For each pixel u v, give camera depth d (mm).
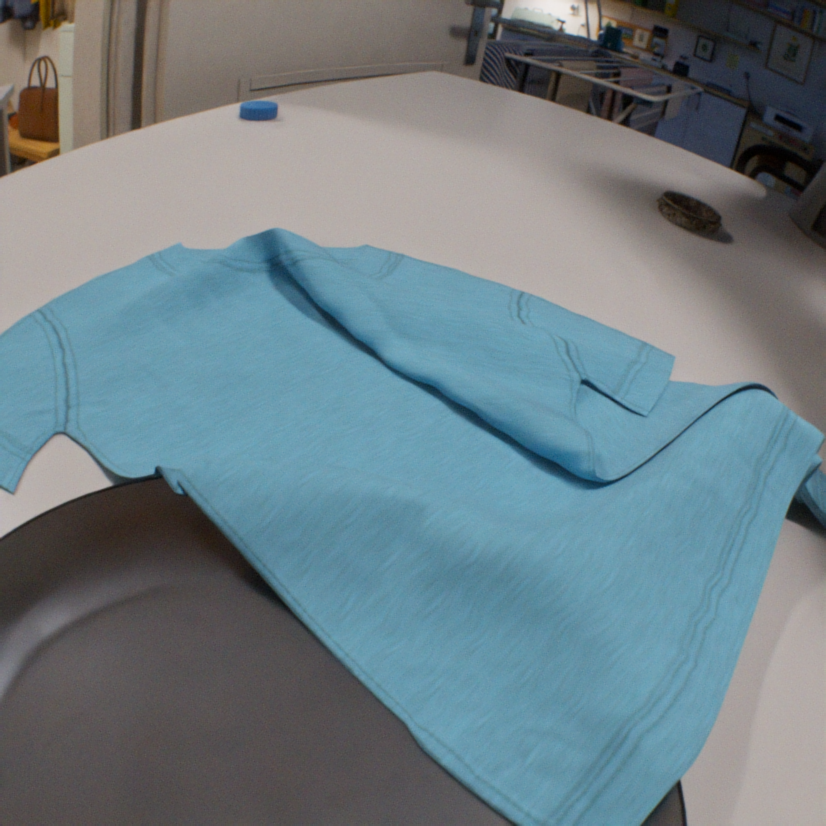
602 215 545
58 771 135
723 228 602
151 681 168
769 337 418
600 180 637
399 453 266
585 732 161
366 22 977
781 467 237
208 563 205
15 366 268
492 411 279
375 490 208
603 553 193
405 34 1069
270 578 198
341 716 172
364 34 992
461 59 1240
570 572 188
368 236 429
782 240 629
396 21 1030
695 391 302
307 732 166
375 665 185
